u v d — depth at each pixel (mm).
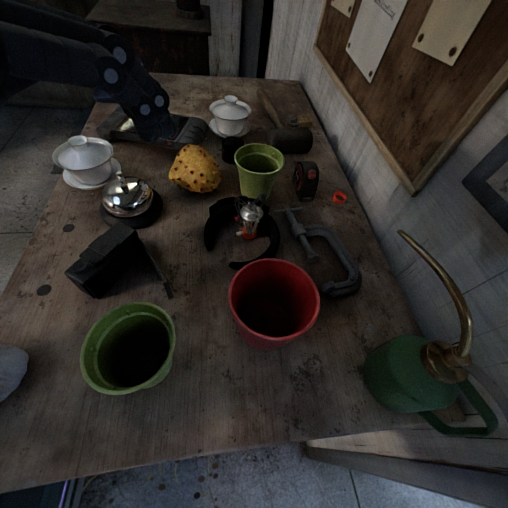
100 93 704
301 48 903
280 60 1172
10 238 1448
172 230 471
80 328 358
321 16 712
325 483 966
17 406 304
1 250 1401
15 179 1711
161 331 329
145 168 564
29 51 91
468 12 321
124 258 411
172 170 504
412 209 424
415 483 446
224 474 953
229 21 2461
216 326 377
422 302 412
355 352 373
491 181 261
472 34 318
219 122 610
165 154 598
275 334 370
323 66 734
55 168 1800
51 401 308
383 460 527
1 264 1354
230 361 351
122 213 442
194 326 374
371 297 428
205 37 1509
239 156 498
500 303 302
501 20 289
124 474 931
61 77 101
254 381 339
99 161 468
